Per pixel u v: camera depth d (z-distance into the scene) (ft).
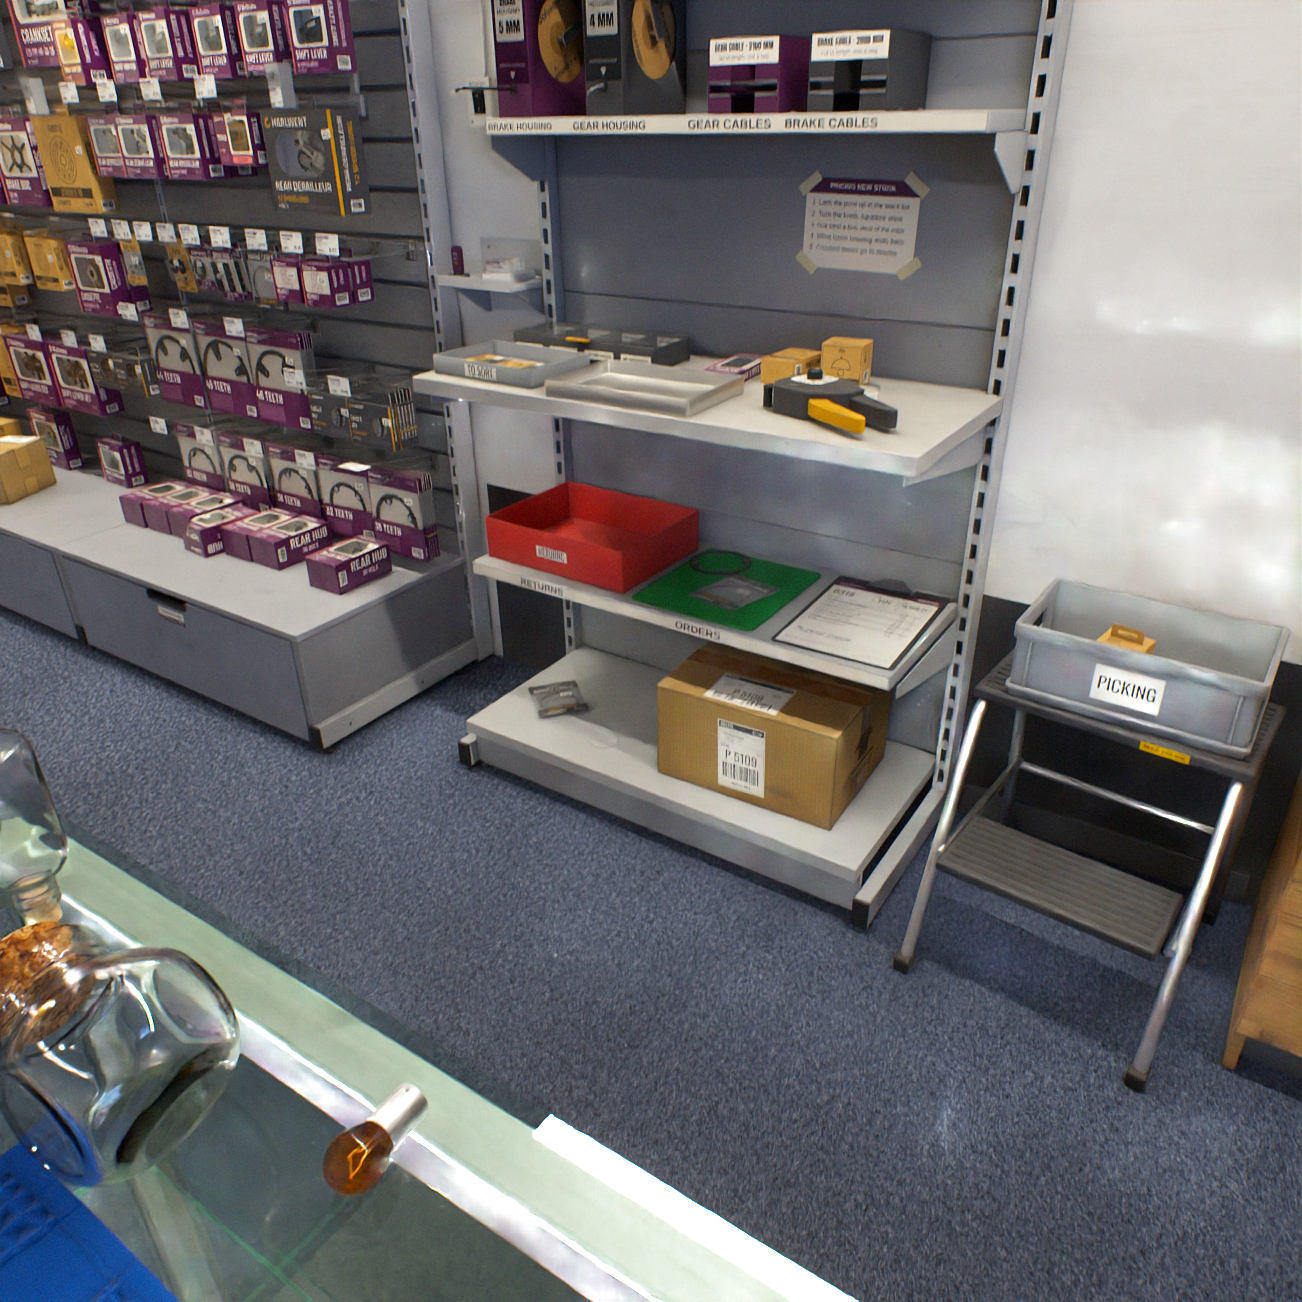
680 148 6.192
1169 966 4.966
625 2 5.378
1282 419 5.097
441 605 8.554
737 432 5.117
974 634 6.433
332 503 8.624
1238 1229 4.421
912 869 6.554
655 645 7.967
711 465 6.994
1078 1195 4.569
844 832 6.174
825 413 5.022
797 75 5.297
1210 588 5.608
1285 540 5.307
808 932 6.063
